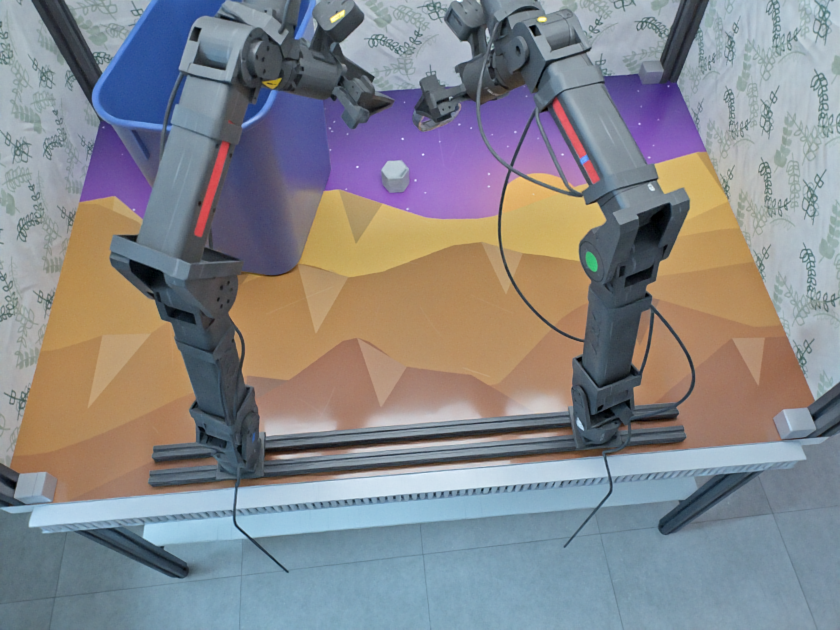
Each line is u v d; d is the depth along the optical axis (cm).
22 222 109.2
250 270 118.1
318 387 107.2
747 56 116.7
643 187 66.7
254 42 65.2
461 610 156.8
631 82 146.0
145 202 129.1
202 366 78.5
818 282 101.7
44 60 120.3
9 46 109.4
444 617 156.0
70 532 167.7
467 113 141.4
